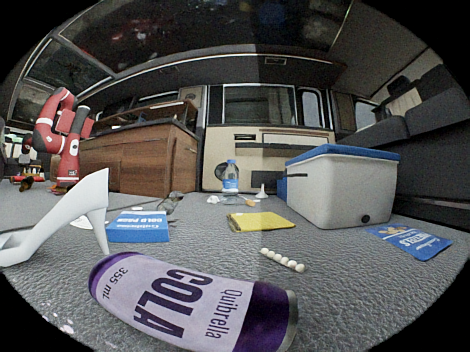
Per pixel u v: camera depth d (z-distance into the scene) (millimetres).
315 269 118
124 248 147
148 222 214
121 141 676
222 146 1012
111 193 636
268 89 978
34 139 242
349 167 238
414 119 153
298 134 942
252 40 464
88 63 408
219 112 1061
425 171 162
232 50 579
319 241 197
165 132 636
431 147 130
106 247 120
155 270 57
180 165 741
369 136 375
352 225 237
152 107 864
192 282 51
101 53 339
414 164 203
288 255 162
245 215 373
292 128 950
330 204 247
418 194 184
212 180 1017
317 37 325
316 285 88
